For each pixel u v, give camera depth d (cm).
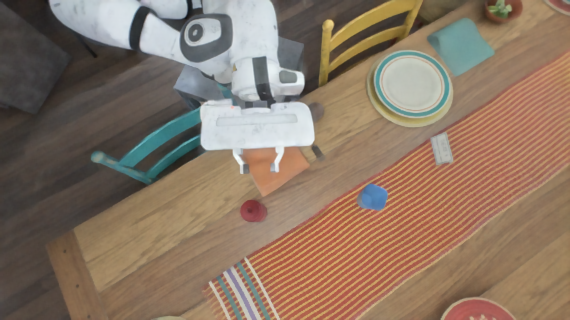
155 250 77.2
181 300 73.6
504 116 85.8
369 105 88.0
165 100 172.7
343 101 88.5
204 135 45.2
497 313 62.7
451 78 90.0
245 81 43.0
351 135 85.3
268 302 73.0
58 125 169.4
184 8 73.9
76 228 79.2
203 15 44.2
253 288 73.9
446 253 75.4
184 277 75.2
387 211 78.7
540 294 72.4
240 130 45.2
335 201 79.7
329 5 190.1
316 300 72.8
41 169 162.0
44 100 172.1
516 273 73.9
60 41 186.1
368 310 72.0
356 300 72.6
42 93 169.6
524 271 74.0
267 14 44.3
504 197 79.1
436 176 81.2
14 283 145.3
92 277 75.6
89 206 155.6
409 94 87.6
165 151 163.6
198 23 43.9
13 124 170.2
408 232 77.1
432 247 75.8
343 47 180.8
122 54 182.4
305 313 72.0
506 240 76.2
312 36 183.5
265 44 44.1
